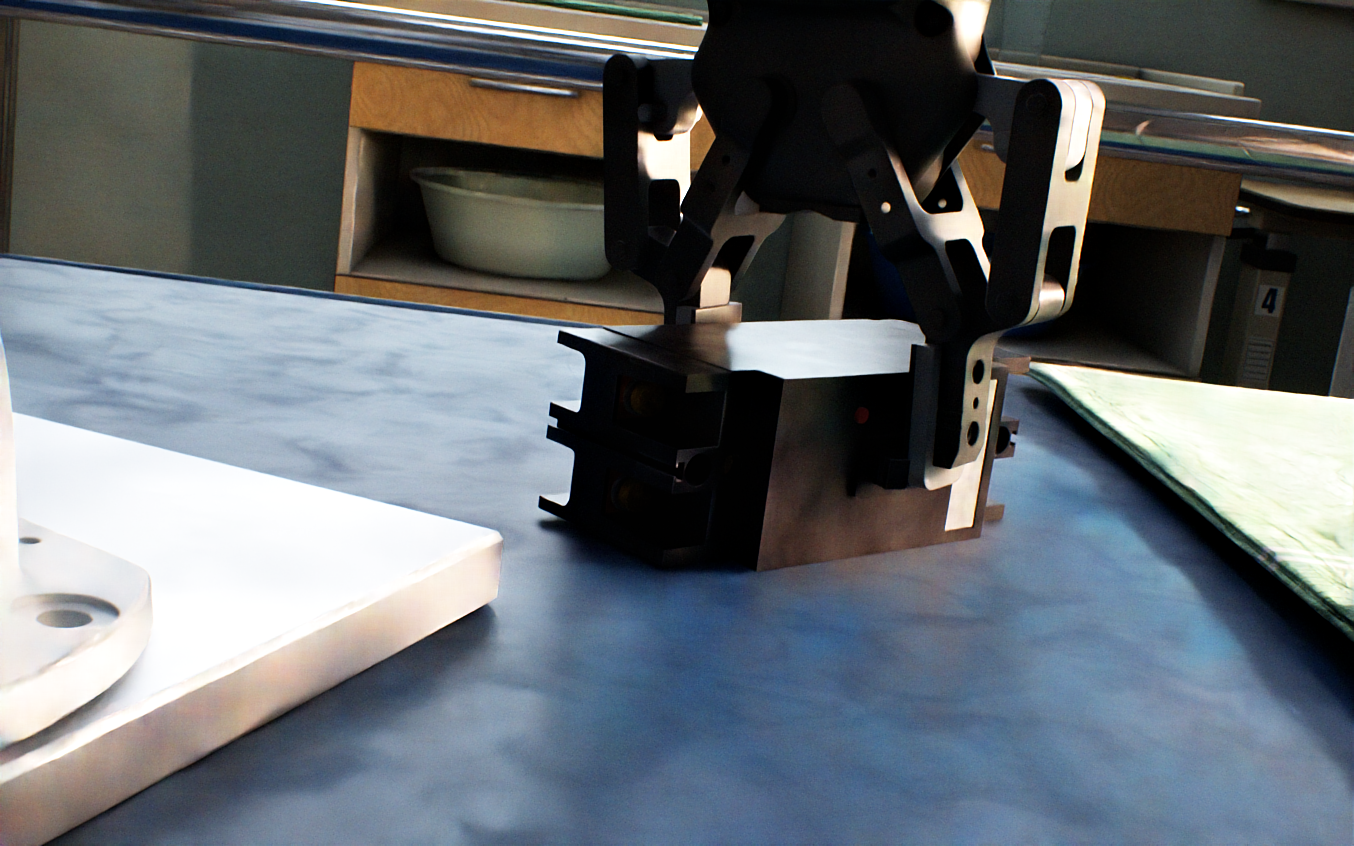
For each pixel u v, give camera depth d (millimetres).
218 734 310
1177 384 738
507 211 2240
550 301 2180
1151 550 519
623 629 399
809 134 470
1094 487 581
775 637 408
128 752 287
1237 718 400
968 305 454
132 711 287
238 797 296
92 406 543
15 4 805
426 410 589
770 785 330
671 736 345
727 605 425
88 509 380
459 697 349
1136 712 395
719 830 309
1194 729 390
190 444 513
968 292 454
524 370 671
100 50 2613
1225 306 2743
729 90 483
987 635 429
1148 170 2157
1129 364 2245
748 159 475
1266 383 2456
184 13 806
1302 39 2657
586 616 405
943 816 329
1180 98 2136
